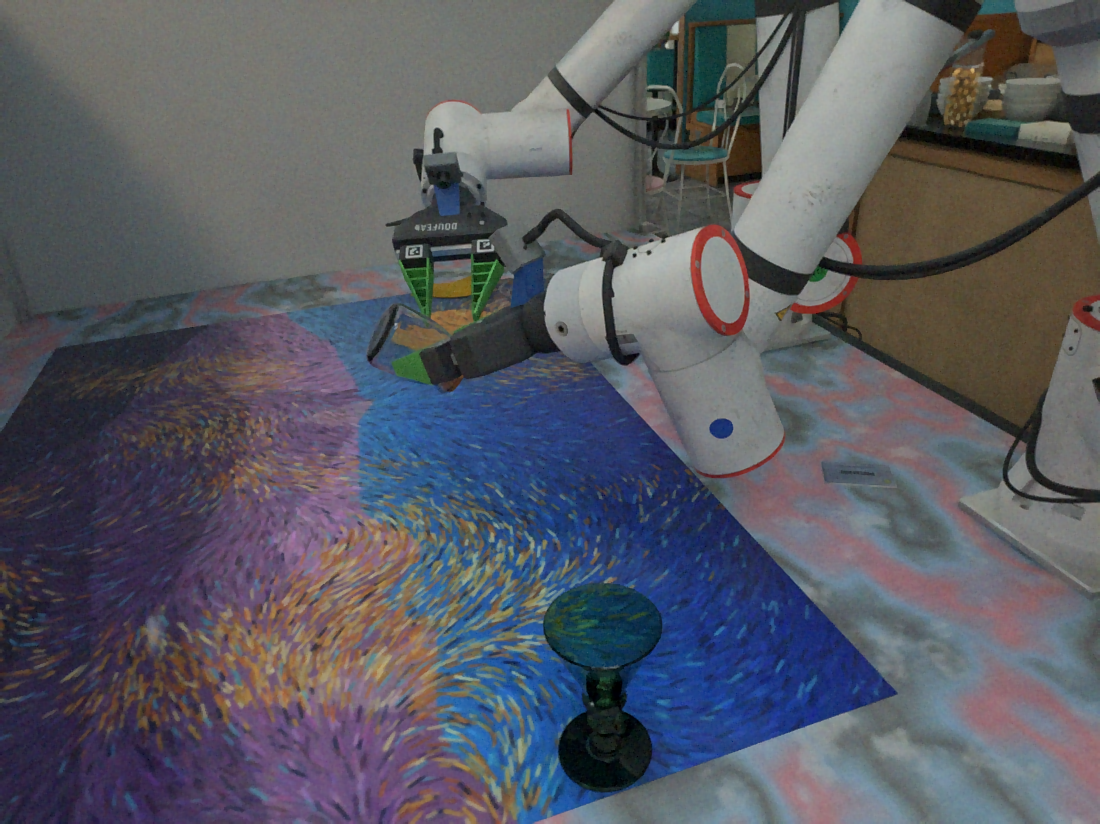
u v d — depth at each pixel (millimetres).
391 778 529
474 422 979
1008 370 2235
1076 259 1965
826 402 981
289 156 1460
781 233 591
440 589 700
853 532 744
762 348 656
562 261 1573
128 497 863
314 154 1473
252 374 1146
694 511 786
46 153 1331
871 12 524
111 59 1301
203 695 603
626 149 1674
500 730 560
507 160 922
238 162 1436
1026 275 2114
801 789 508
